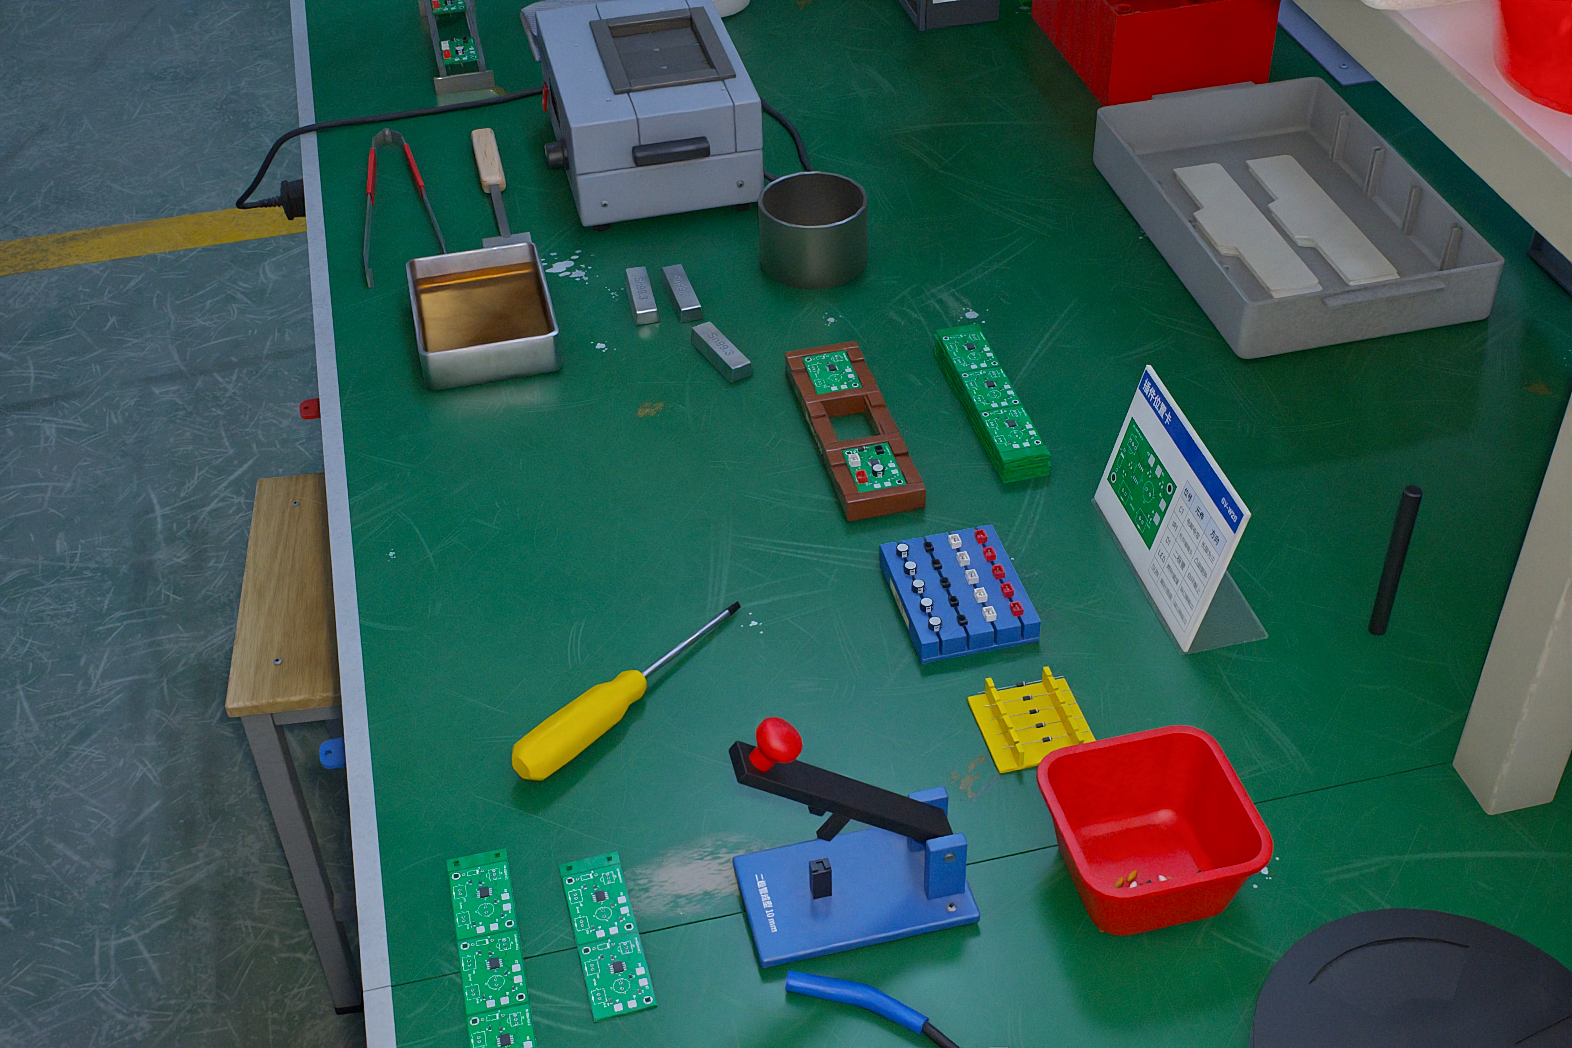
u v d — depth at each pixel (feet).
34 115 10.560
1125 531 3.735
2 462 8.076
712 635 3.597
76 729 6.825
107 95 10.725
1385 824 3.190
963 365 4.153
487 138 5.050
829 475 3.942
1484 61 2.872
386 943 3.052
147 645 7.160
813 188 4.632
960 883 3.041
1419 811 3.210
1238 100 4.940
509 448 4.071
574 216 4.822
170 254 9.362
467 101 5.331
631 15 4.953
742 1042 2.891
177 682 6.999
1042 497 3.891
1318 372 4.205
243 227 9.542
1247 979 2.955
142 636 7.200
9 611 7.332
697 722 3.420
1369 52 3.078
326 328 4.448
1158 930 3.032
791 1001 2.946
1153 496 3.628
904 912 3.034
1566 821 3.184
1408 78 2.972
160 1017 5.847
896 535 3.811
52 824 6.475
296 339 8.745
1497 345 4.266
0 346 8.768
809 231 4.411
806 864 3.117
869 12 5.709
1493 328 4.319
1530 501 3.838
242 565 7.507
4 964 6.021
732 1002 2.948
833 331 4.384
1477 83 2.813
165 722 6.840
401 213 4.858
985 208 4.796
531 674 3.529
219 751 6.720
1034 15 5.625
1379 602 3.492
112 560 7.553
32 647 7.169
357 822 3.254
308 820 5.291
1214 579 3.410
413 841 3.221
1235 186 4.791
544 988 2.978
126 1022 5.836
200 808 6.513
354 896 5.542
